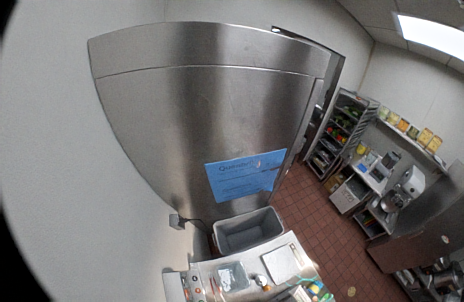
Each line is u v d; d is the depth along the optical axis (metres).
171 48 0.191
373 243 0.873
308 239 1.221
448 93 0.462
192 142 0.339
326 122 1.860
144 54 0.167
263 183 0.682
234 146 0.420
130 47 0.141
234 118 0.357
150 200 0.323
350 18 0.981
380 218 0.958
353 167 1.389
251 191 0.686
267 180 0.679
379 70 1.397
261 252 0.568
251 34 0.245
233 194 0.623
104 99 0.152
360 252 0.925
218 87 0.287
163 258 0.219
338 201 1.554
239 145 0.427
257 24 0.768
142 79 0.190
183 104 0.269
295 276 0.425
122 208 0.164
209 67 0.251
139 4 0.204
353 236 1.177
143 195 0.289
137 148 0.259
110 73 0.138
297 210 1.617
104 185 0.129
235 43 0.244
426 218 0.375
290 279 0.409
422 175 0.708
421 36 0.446
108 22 0.108
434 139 0.632
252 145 0.454
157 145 0.289
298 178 2.169
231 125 0.366
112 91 0.158
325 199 1.804
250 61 0.283
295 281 0.395
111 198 0.138
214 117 0.327
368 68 1.570
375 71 1.466
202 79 0.259
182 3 0.482
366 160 1.498
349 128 1.662
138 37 0.141
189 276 0.216
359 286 0.485
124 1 0.127
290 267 0.441
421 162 0.853
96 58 0.100
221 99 0.308
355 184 1.807
